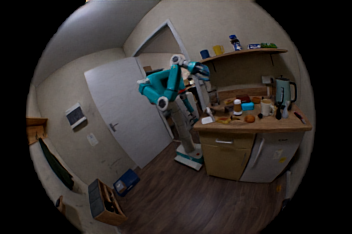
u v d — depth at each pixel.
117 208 0.666
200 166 1.052
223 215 0.380
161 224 0.476
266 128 0.268
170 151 1.716
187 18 0.491
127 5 0.275
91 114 1.025
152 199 0.856
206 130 0.543
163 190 0.967
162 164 1.461
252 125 0.346
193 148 1.182
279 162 0.238
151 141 1.641
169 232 0.356
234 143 0.474
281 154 0.223
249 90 0.603
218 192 0.673
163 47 2.208
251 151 0.435
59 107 0.548
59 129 0.549
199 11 0.364
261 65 0.389
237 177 0.599
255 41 0.284
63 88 0.568
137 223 0.483
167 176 1.185
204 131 0.591
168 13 0.511
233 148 0.497
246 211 0.265
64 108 0.632
